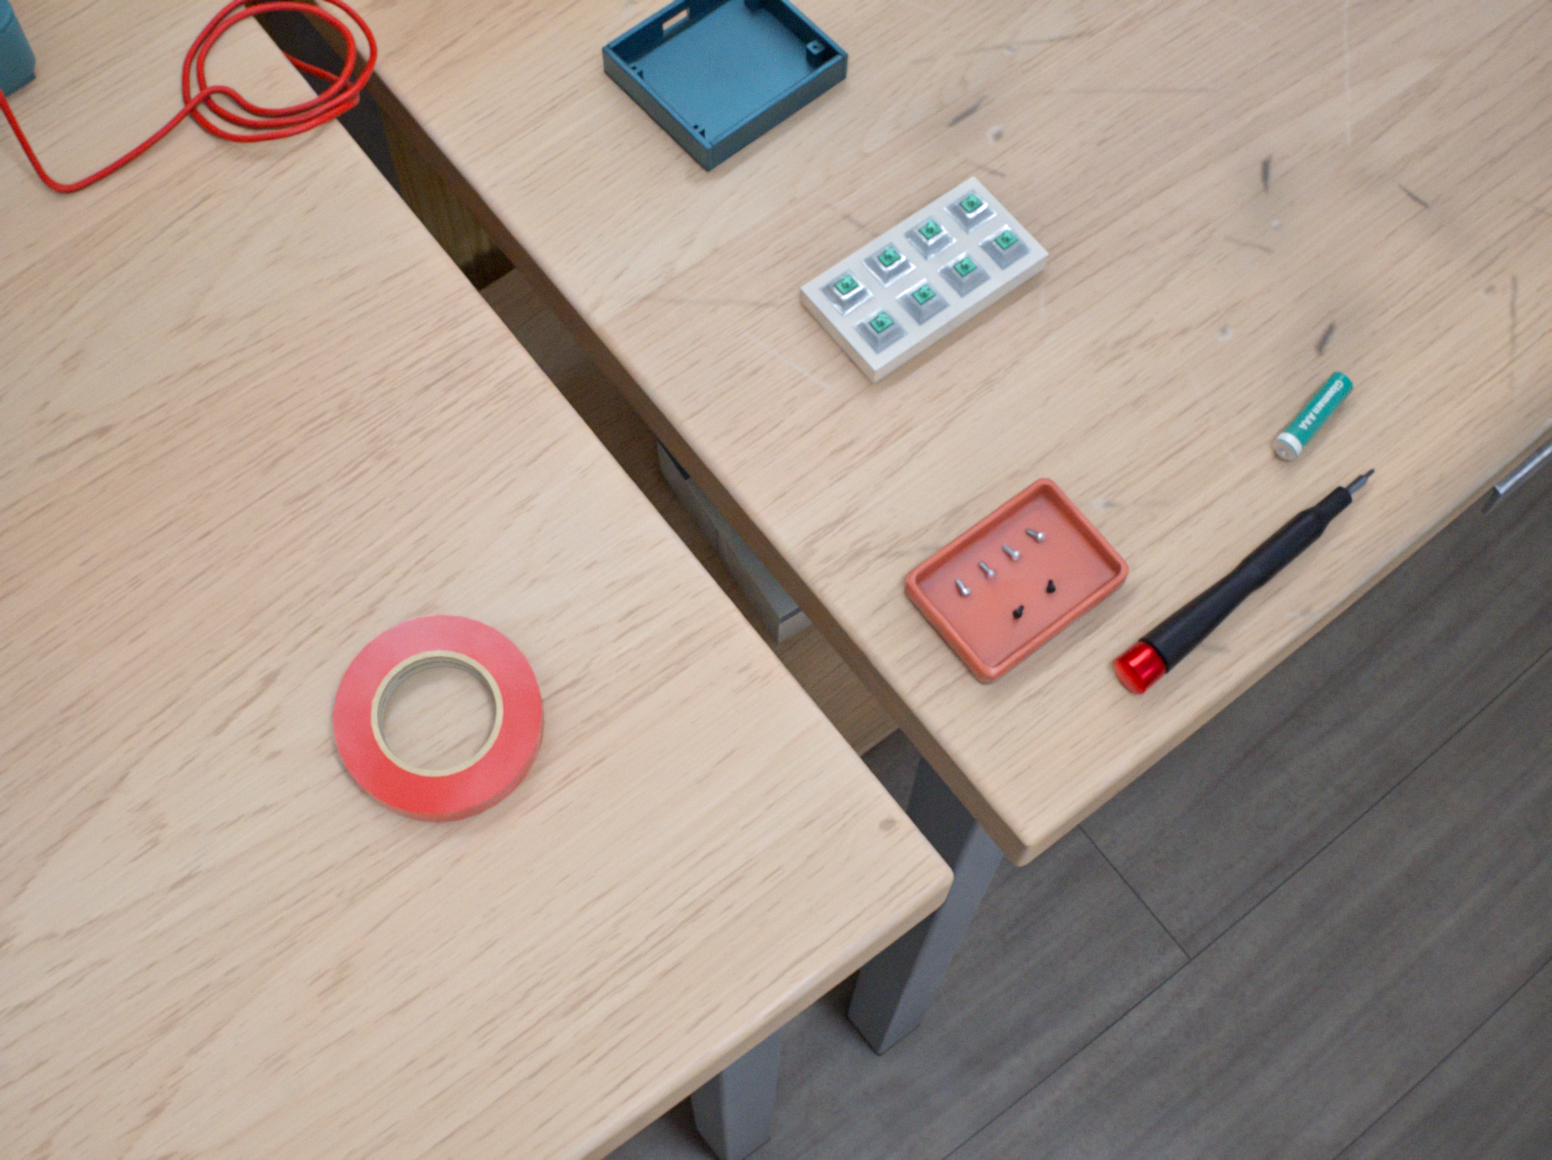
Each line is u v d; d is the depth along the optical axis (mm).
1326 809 1523
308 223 715
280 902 619
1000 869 1505
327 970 611
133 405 686
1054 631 708
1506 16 834
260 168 724
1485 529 1615
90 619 655
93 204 719
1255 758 1539
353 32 822
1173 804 1524
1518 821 1518
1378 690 1560
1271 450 749
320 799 632
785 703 646
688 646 653
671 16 810
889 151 799
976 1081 1443
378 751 628
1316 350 766
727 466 744
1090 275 777
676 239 782
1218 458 747
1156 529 736
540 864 625
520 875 623
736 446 747
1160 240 784
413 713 643
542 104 807
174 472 676
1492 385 761
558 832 629
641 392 763
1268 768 1536
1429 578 1598
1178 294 774
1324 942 1482
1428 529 740
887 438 749
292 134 720
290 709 644
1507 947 1479
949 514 737
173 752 637
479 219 816
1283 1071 1444
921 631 720
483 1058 601
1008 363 762
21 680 646
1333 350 766
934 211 775
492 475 676
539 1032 604
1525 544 1610
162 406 686
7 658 649
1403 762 1537
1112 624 721
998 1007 1464
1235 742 1544
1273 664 739
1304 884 1500
